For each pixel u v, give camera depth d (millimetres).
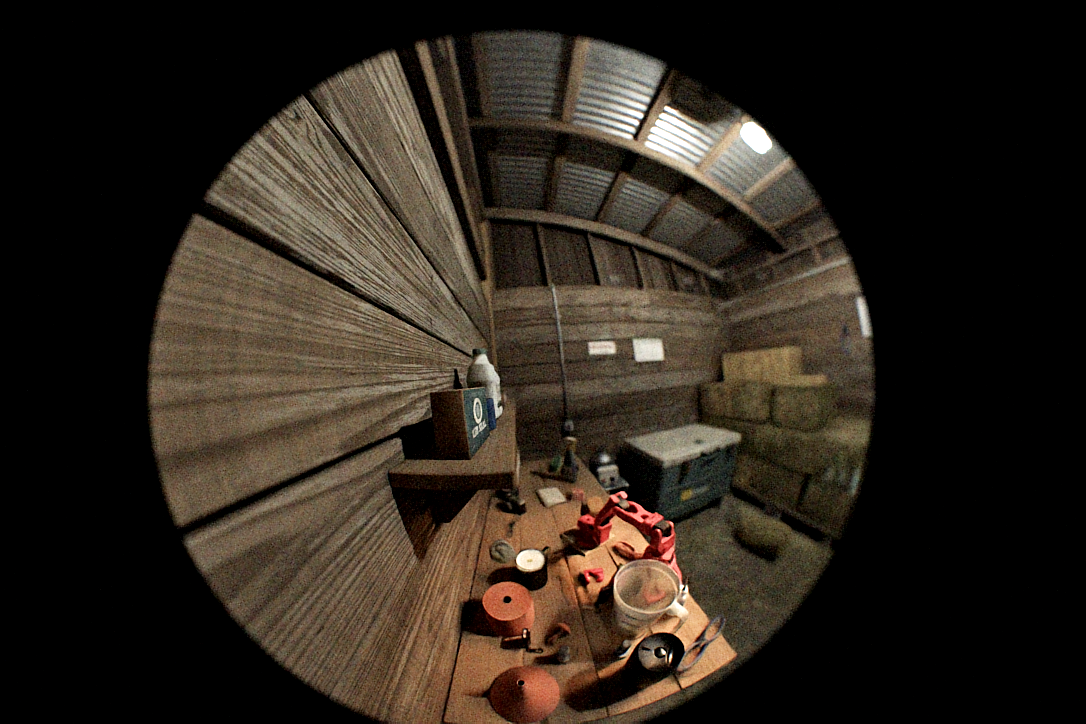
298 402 115
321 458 131
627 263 2043
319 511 112
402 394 298
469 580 418
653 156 733
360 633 80
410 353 334
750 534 650
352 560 124
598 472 1554
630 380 1977
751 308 1467
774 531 491
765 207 591
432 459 275
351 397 184
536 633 257
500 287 2086
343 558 115
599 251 2047
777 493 737
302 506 97
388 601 143
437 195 434
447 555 342
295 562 68
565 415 2000
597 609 295
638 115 499
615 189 1326
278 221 67
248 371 70
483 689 120
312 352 132
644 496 1377
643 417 1985
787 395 763
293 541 76
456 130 696
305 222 95
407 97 134
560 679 135
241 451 59
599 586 366
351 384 186
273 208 57
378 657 75
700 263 1860
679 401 1970
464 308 795
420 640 147
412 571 212
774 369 1051
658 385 1971
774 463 840
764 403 1005
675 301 1933
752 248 1149
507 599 315
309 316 125
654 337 1950
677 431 1663
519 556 448
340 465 155
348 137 87
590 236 1955
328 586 84
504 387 2005
